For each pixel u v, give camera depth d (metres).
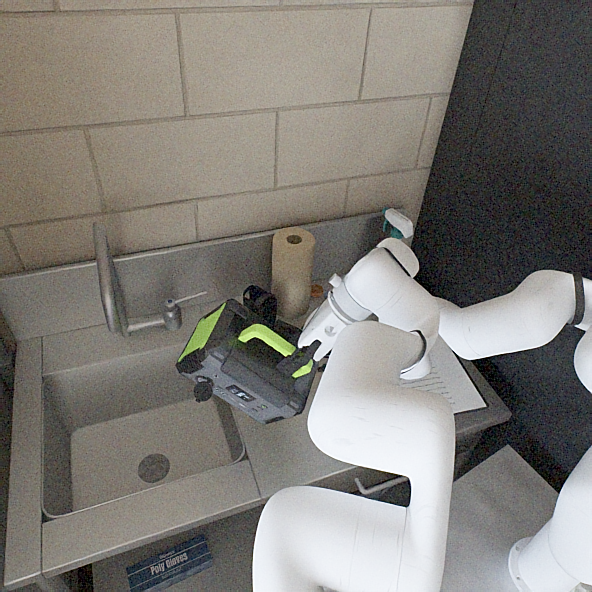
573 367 1.052
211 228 1.256
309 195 1.299
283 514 0.465
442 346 1.311
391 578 0.431
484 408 1.173
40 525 0.921
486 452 1.405
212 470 1.023
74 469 1.249
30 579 0.864
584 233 0.962
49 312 1.218
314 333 0.828
